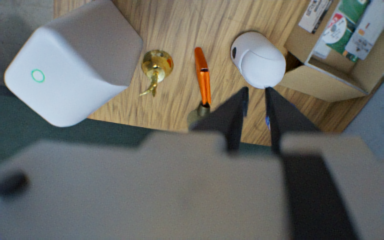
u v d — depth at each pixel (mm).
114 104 424
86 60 166
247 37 322
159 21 321
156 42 346
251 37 317
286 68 412
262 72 284
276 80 293
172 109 454
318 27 285
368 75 375
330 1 258
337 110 479
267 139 562
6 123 948
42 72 157
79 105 195
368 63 376
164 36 341
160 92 420
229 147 61
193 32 342
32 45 138
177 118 473
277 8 323
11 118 987
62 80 166
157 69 340
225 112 78
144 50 354
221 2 310
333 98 445
